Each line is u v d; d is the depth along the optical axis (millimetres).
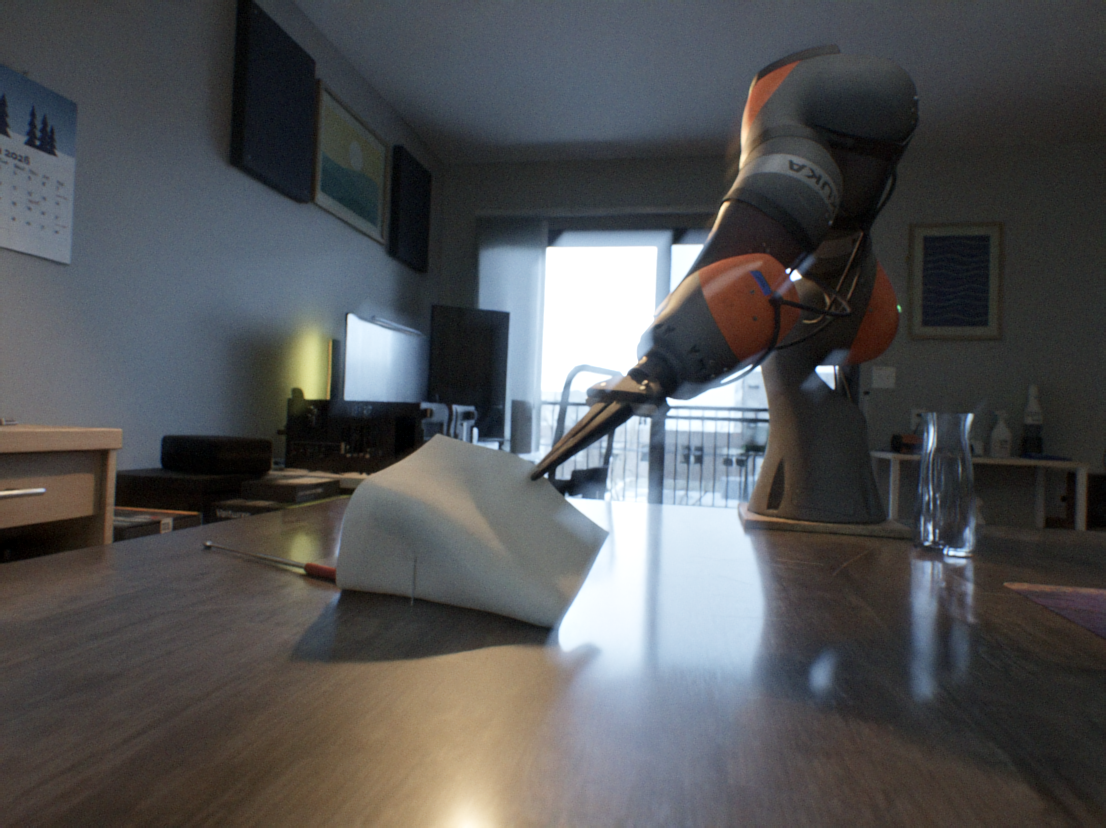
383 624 562
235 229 2359
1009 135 3566
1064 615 671
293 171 2594
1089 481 3243
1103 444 3569
